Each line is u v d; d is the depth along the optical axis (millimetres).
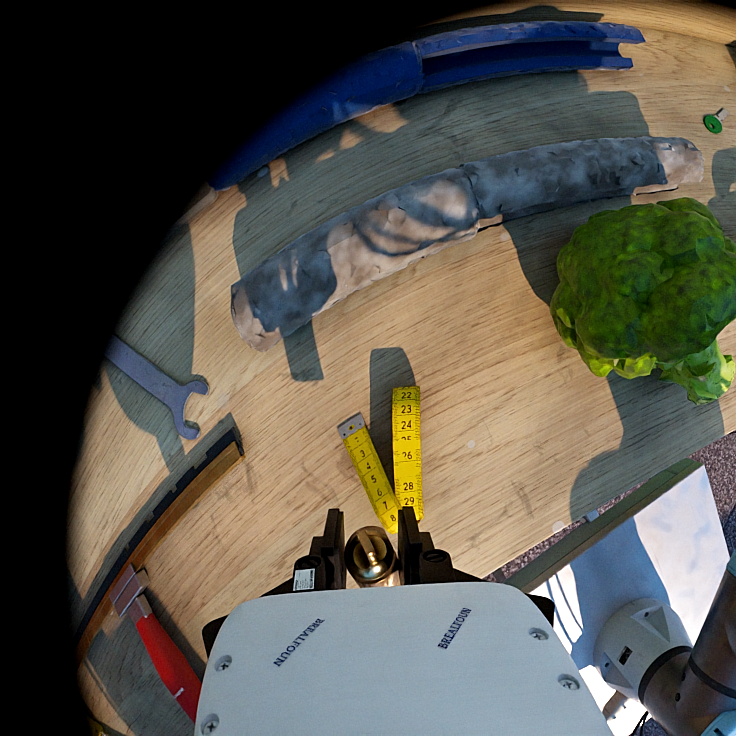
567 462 331
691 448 385
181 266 108
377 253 165
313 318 194
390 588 106
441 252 218
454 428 277
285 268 135
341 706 63
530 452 313
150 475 154
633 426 347
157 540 164
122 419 120
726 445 1454
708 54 190
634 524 469
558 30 114
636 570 496
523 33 109
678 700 402
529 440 309
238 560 221
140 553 155
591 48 154
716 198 286
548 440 316
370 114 131
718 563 563
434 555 143
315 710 59
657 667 444
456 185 162
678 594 547
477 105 166
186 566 194
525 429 304
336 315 202
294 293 148
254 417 196
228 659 63
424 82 121
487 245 231
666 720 412
